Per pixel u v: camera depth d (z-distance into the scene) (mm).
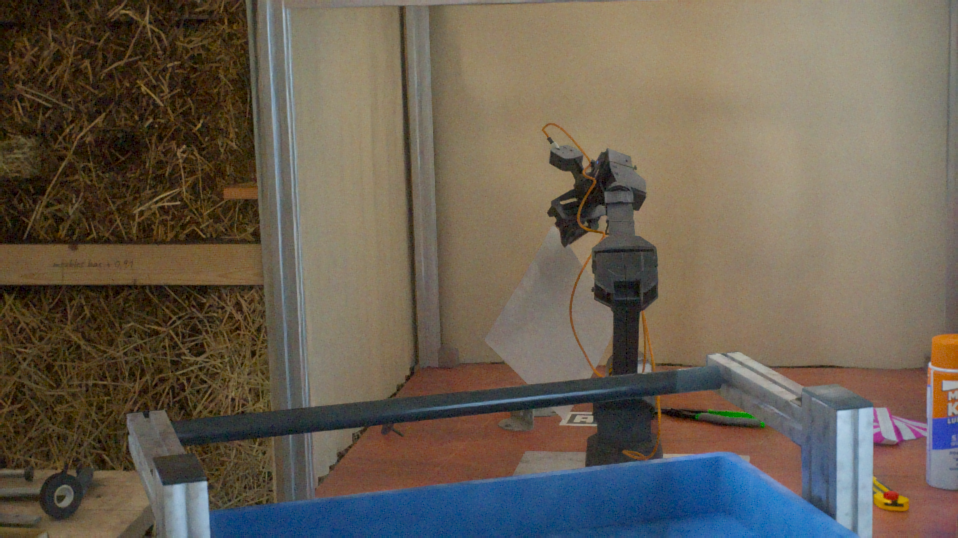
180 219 4368
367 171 3679
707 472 2111
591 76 3951
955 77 3777
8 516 2954
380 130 3789
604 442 3160
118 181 4342
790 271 3963
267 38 2930
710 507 2120
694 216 3975
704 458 2107
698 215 3972
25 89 4348
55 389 4456
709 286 3997
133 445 1993
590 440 3176
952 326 3875
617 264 2960
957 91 3790
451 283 4086
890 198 3888
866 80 3860
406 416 2072
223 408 4448
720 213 3966
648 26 3920
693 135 3943
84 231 4414
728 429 3551
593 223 3326
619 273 2948
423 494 2024
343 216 3473
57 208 4398
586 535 2059
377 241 3778
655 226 4004
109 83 4314
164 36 4256
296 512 1989
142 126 4319
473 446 3495
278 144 2970
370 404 2065
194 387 4444
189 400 4424
